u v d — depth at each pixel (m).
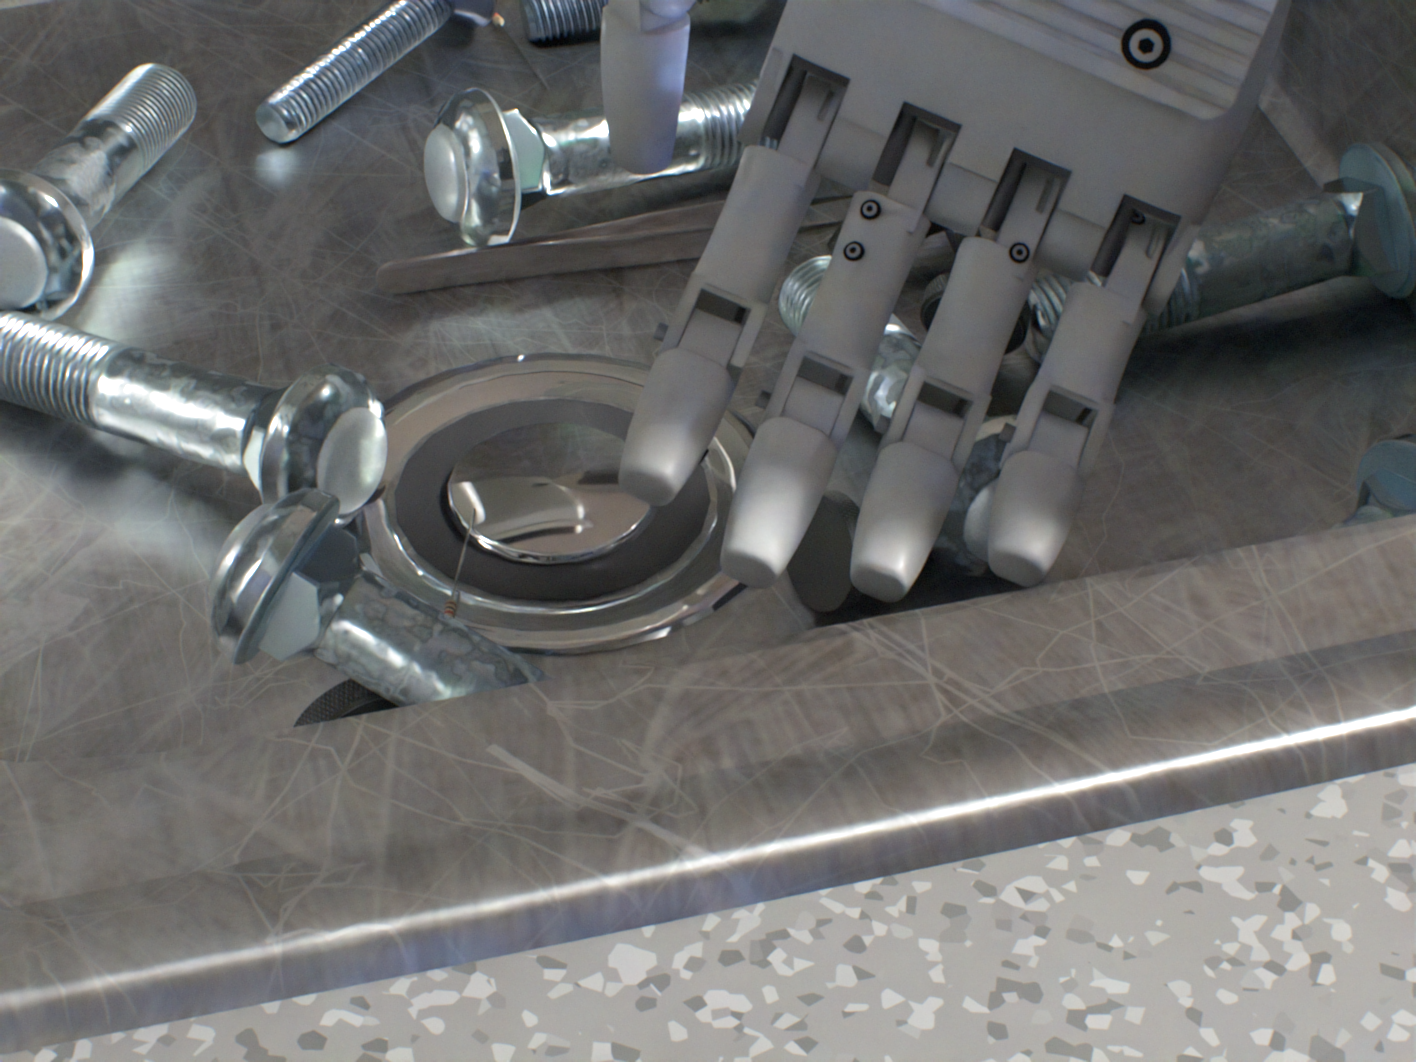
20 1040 0.346
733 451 0.691
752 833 0.366
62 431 0.695
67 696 0.635
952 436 0.576
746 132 0.588
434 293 0.732
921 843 0.367
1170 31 0.565
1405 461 0.648
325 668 0.642
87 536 0.670
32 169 0.718
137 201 0.757
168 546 0.668
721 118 0.753
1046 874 0.367
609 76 0.558
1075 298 0.585
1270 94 0.794
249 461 0.662
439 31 0.812
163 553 0.667
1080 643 0.392
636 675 0.387
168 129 0.756
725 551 0.550
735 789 0.371
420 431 0.695
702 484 0.684
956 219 0.588
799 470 0.562
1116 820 0.373
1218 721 0.380
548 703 0.383
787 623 0.654
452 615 0.647
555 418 0.700
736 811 0.368
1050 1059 0.347
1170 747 0.377
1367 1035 0.350
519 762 0.376
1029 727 0.380
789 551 0.553
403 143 0.776
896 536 0.556
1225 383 0.712
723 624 0.653
